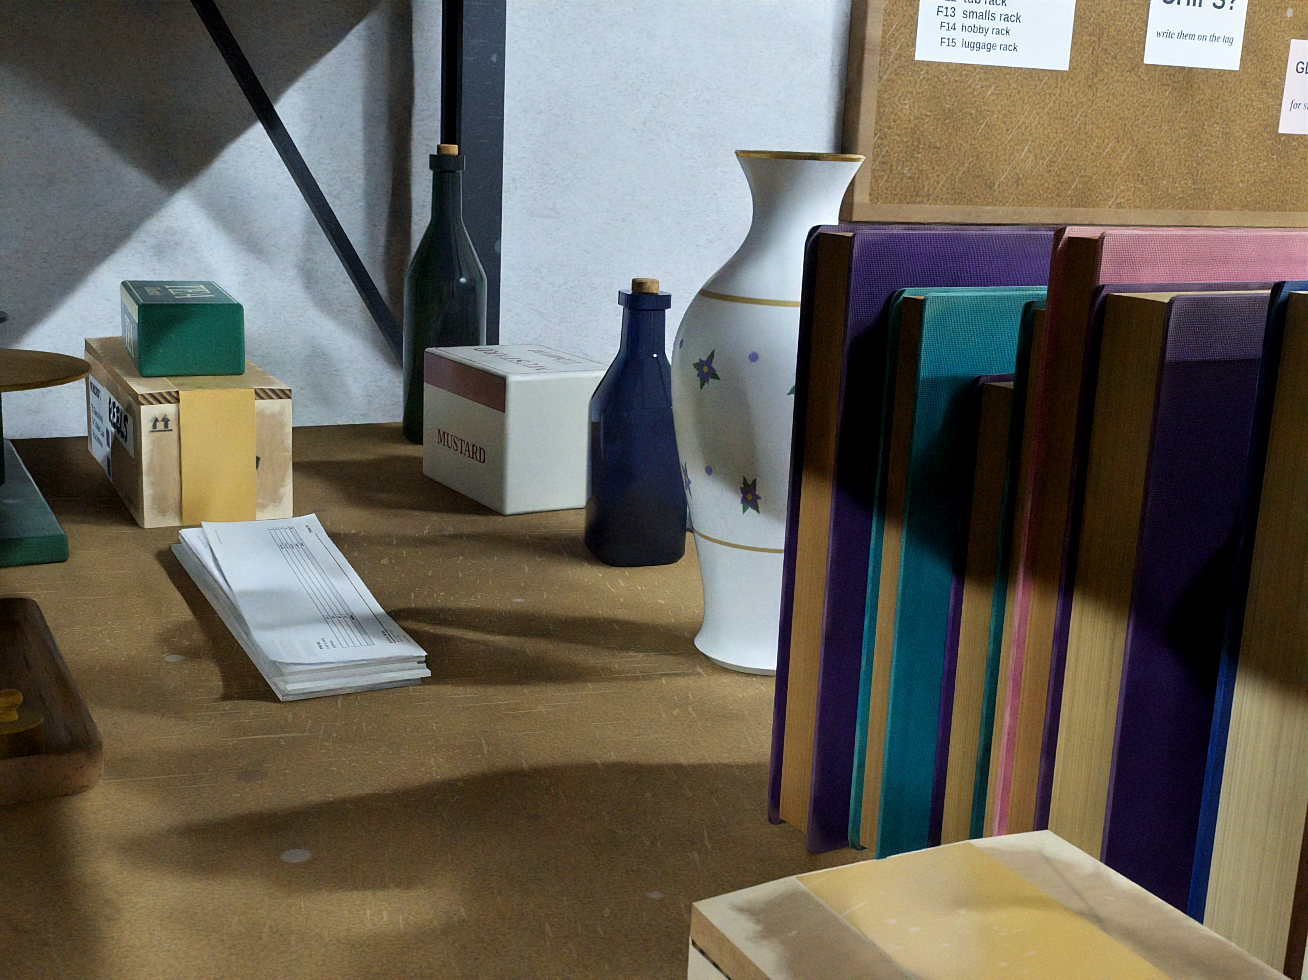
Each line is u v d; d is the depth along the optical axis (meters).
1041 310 0.511
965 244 0.569
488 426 1.092
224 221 1.405
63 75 1.320
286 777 0.647
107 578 0.906
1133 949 0.320
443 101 1.412
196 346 1.055
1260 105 1.894
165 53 1.352
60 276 1.353
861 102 1.641
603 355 1.606
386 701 0.735
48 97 1.318
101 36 1.326
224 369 1.066
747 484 0.757
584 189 1.555
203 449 1.021
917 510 0.559
